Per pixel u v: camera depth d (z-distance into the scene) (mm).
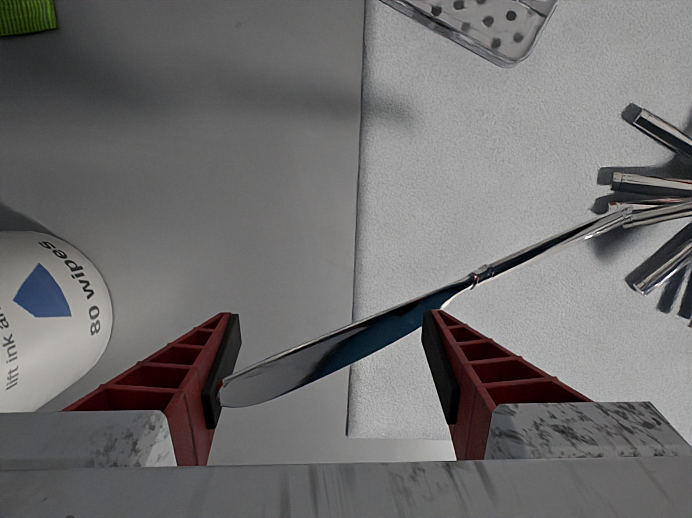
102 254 269
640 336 279
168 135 260
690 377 282
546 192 267
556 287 274
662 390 283
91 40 253
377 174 264
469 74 257
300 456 287
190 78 256
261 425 284
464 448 92
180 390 83
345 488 50
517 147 263
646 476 52
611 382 282
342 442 286
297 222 268
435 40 255
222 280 272
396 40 254
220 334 110
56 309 219
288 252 270
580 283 273
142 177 263
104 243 268
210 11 252
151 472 52
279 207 266
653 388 283
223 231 268
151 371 94
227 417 283
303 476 52
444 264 271
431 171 264
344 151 263
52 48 253
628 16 254
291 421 284
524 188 266
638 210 256
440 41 255
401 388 281
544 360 280
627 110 260
